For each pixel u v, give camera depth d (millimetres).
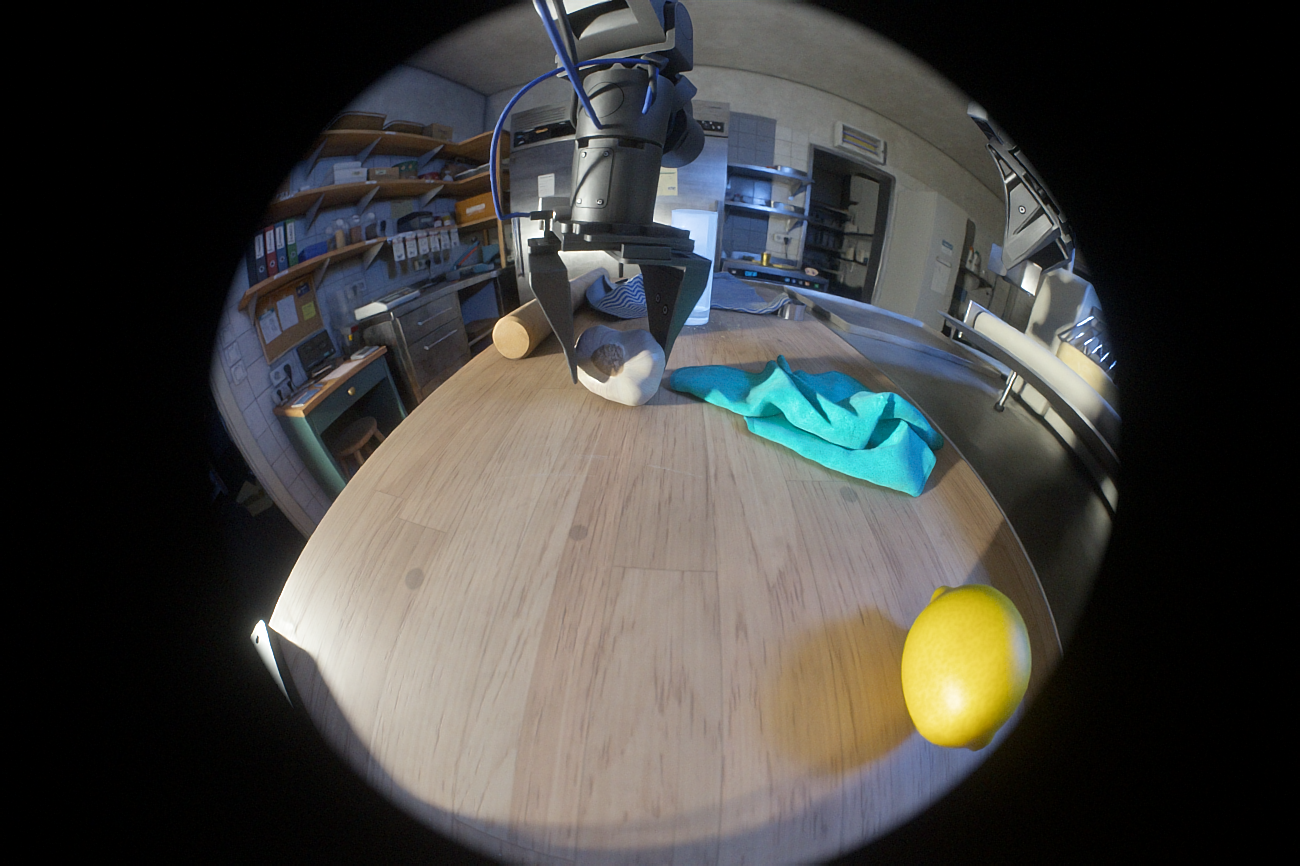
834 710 63
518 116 909
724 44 677
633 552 122
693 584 111
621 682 78
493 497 140
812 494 150
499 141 1016
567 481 153
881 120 1004
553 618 95
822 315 535
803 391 198
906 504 141
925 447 154
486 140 1042
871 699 62
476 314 1733
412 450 164
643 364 188
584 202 133
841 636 87
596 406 213
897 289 1867
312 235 439
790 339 366
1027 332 278
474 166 1433
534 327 270
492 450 170
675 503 145
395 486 137
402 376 986
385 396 985
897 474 142
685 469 164
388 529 112
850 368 305
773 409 201
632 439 184
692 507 143
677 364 275
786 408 188
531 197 1300
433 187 1027
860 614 93
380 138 417
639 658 85
